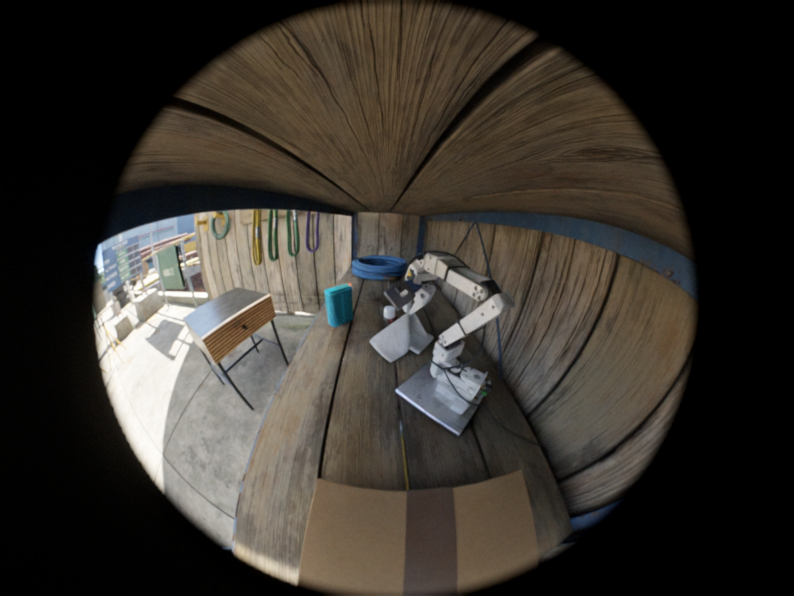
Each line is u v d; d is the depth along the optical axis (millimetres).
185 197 65
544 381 245
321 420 251
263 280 1384
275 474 129
